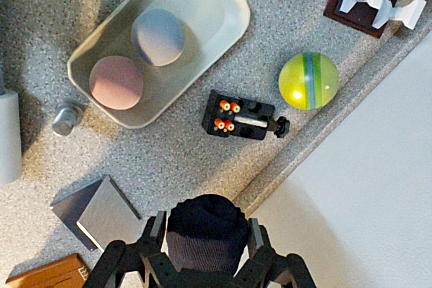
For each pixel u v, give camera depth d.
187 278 0.172
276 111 0.446
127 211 0.416
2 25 0.307
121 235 0.389
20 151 0.337
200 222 0.219
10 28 0.310
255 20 0.384
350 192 0.363
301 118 0.465
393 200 0.321
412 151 0.339
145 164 0.415
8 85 0.330
